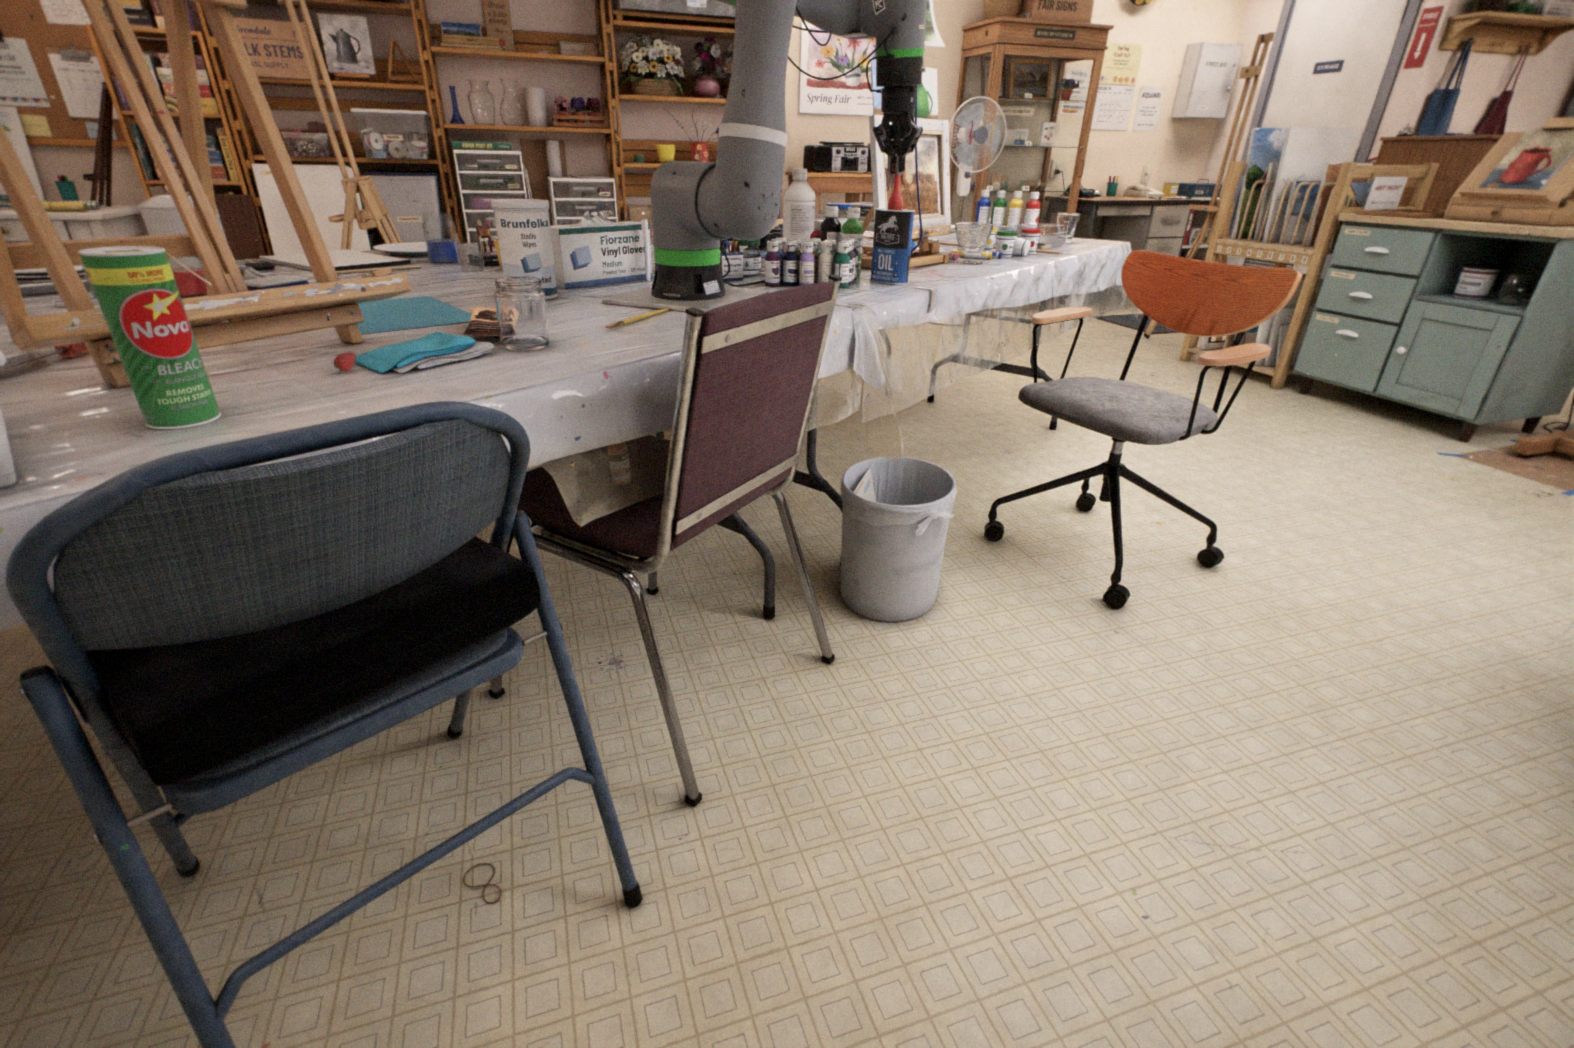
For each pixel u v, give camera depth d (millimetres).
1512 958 1065
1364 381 3288
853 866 1174
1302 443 2979
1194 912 1115
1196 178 5899
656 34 4176
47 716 662
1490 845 1239
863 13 1576
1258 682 1609
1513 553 2166
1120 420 1748
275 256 1951
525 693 1531
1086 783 1339
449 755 1373
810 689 1558
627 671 1601
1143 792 1323
